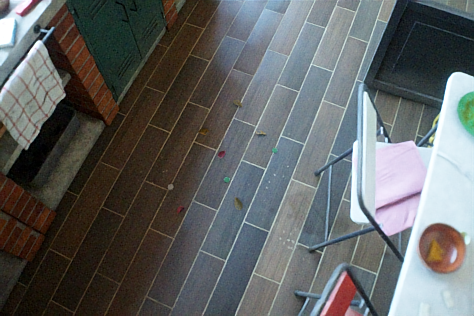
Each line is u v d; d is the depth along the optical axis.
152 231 1.988
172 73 2.365
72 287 1.875
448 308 1.140
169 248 1.955
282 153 2.157
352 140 2.188
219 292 1.871
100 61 1.924
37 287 1.871
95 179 2.098
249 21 2.523
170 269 1.914
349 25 2.513
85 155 2.131
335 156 2.150
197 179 2.098
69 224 2.000
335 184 2.086
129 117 2.247
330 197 1.905
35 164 2.041
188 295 1.865
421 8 1.716
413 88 2.211
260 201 2.051
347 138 2.193
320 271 1.909
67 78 1.805
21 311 1.824
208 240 1.971
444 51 1.892
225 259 1.934
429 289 1.164
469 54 1.847
